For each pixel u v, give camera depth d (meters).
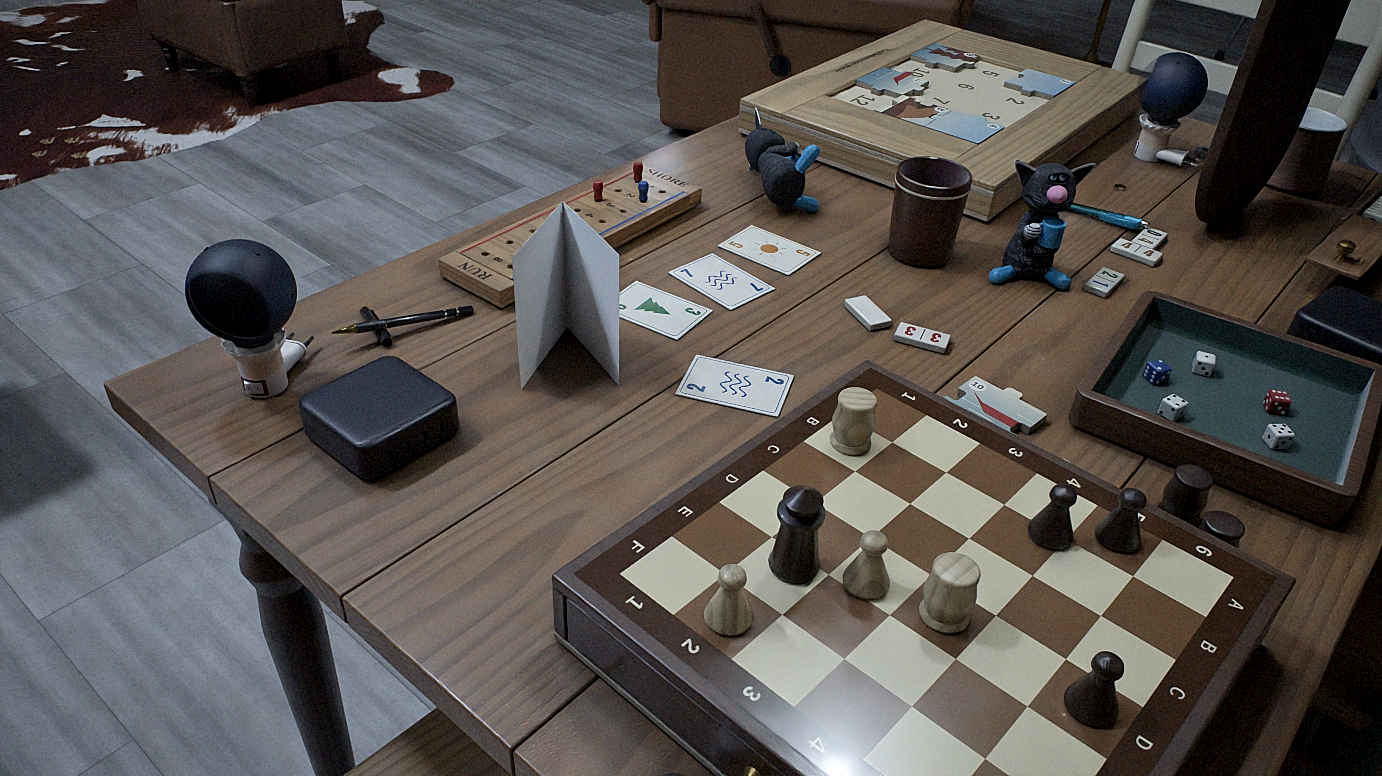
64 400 1.994
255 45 3.048
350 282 0.990
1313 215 1.202
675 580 0.620
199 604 1.608
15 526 1.723
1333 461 0.825
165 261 2.422
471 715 0.612
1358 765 1.026
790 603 0.609
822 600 0.612
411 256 1.035
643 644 0.580
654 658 0.574
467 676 0.632
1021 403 0.869
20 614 1.577
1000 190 1.134
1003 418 0.851
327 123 3.097
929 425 0.751
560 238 0.881
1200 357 0.908
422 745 0.925
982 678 0.572
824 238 1.104
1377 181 1.287
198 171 2.804
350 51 3.585
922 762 0.527
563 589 0.616
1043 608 0.615
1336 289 0.991
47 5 3.834
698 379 0.886
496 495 0.763
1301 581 0.728
